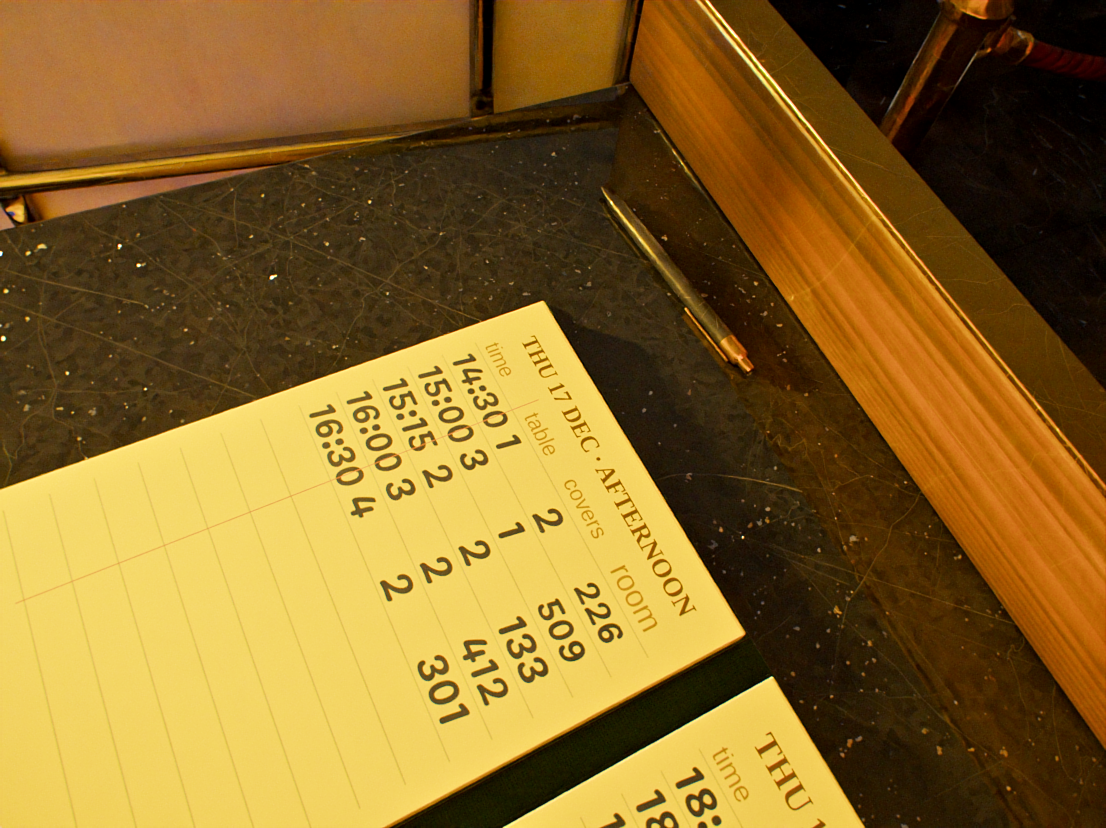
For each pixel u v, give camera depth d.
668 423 0.404
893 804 0.329
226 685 0.311
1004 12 0.752
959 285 0.342
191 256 0.421
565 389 0.391
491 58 0.734
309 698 0.312
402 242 0.440
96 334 0.392
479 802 0.310
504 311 0.426
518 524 0.355
